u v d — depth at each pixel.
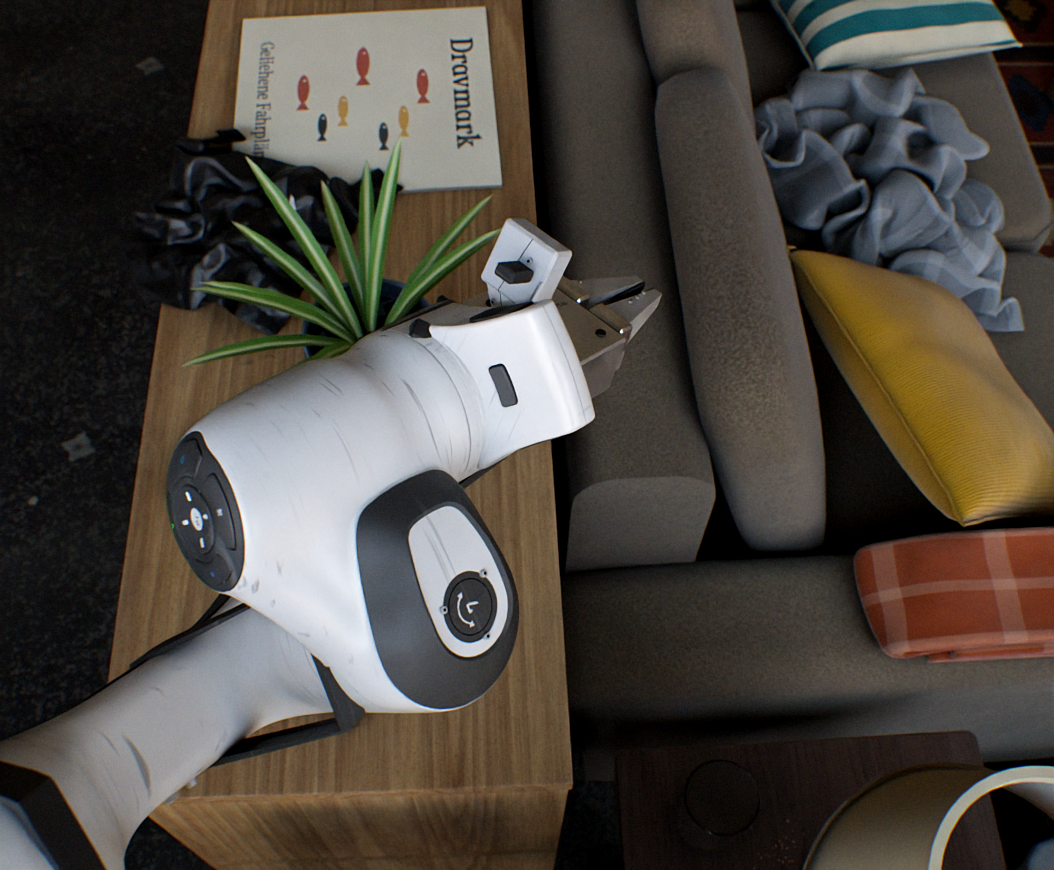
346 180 1.312
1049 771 0.803
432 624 0.501
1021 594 1.231
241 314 1.195
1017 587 1.235
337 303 1.050
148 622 1.038
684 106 1.347
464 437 0.553
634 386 1.197
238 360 1.187
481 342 0.547
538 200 1.605
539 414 0.546
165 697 0.544
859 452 1.549
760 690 1.257
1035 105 2.512
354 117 1.364
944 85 1.926
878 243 1.644
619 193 1.339
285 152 1.334
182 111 2.469
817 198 1.666
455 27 1.449
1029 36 2.633
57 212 2.317
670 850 1.157
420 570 0.503
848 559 1.324
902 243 1.660
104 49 2.571
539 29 1.531
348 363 0.535
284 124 1.357
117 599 1.886
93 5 2.651
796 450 1.177
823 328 1.366
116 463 2.018
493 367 0.546
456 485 0.535
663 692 1.253
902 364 1.298
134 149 2.410
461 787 0.966
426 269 1.072
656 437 1.165
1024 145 1.867
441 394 0.543
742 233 1.230
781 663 1.251
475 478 0.599
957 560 1.248
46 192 2.345
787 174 1.728
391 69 1.408
